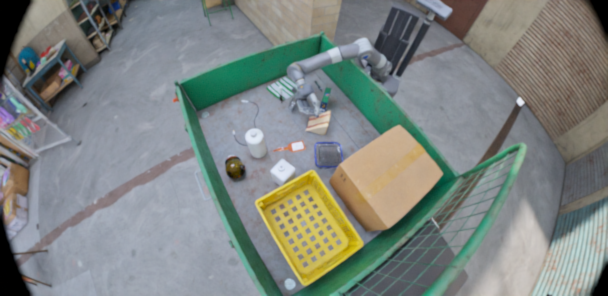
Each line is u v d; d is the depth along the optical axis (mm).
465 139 1992
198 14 2789
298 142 1117
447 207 1589
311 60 992
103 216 1217
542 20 1644
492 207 336
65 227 1052
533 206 1645
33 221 910
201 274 1176
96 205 1244
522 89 2607
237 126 1136
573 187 1563
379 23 3038
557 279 902
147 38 2427
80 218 1145
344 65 1178
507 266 1307
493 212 324
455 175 813
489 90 2583
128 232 1211
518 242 1427
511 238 1450
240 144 1080
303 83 1024
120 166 1458
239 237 674
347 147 1138
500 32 2503
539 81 2212
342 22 2888
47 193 1128
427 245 697
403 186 776
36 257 743
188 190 1456
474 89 2505
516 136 2170
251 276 566
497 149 1996
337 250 860
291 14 1672
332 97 1310
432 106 2171
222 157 1033
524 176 1845
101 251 1073
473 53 3138
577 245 911
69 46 1547
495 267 1310
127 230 1216
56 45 1310
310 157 1086
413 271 646
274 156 1066
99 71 2041
